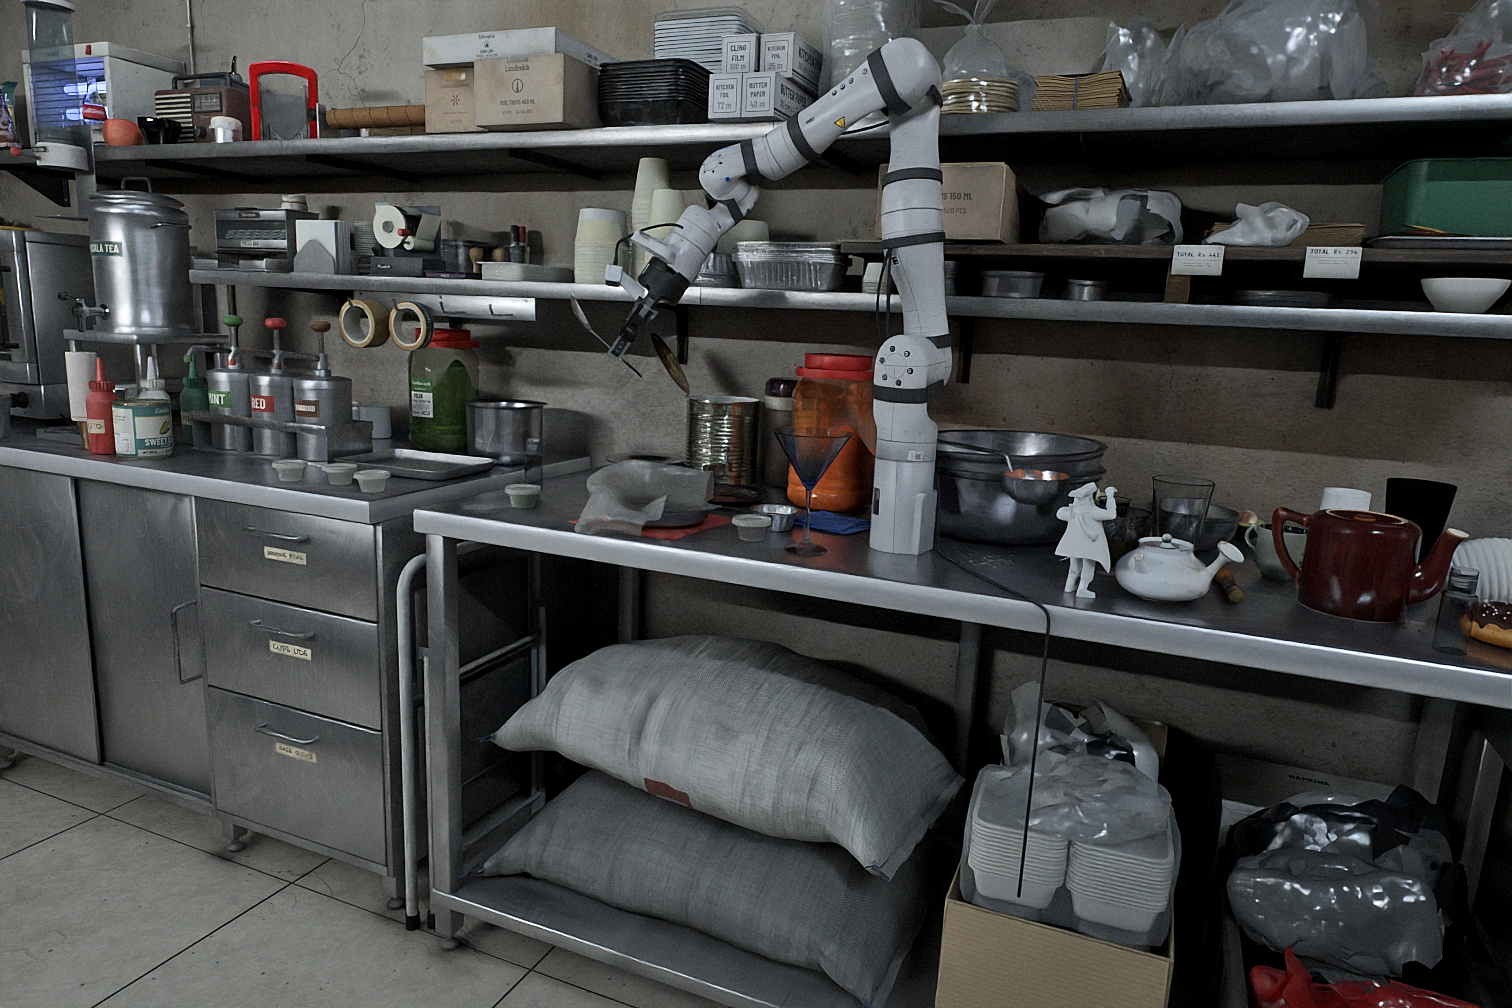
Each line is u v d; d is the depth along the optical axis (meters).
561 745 1.727
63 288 2.329
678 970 1.582
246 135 2.299
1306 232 1.495
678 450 2.211
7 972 1.683
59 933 1.790
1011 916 1.357
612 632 2.369
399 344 1.987
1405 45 1.559
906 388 1.408
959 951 1.374
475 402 2.186
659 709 1.679
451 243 2.192
